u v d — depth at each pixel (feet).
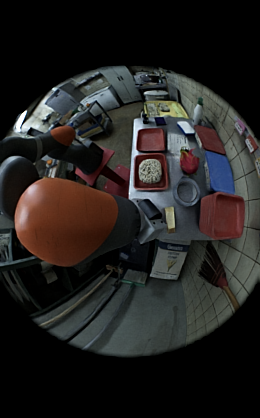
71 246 0.247
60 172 2.424
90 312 1.057
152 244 3.642
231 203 0.587
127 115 4.256
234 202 0.561
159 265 2.268
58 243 0.213
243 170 0.387
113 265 3.190
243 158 0.304
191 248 2.365
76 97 2.117
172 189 1.165
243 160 0.319
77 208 0.273
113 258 3.516
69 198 0.267
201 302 0.706
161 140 1.158
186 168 0.916
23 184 0.259
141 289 2.174
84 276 2.466
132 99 3.631
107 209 0.371
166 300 1.578
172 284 2.253
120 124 4.411
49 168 2.472
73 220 0.251
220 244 0.964
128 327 0.763
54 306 0.732
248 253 0.262
